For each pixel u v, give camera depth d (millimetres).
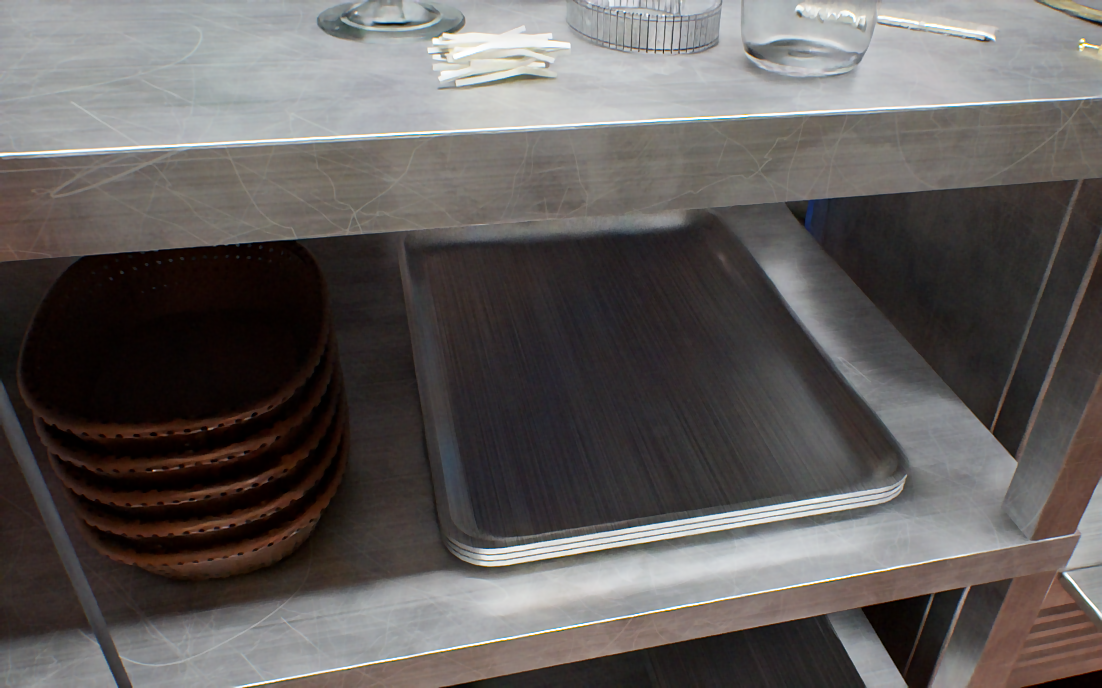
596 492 656
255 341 636
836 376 752
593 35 444
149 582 590
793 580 617
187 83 378
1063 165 436
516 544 586
